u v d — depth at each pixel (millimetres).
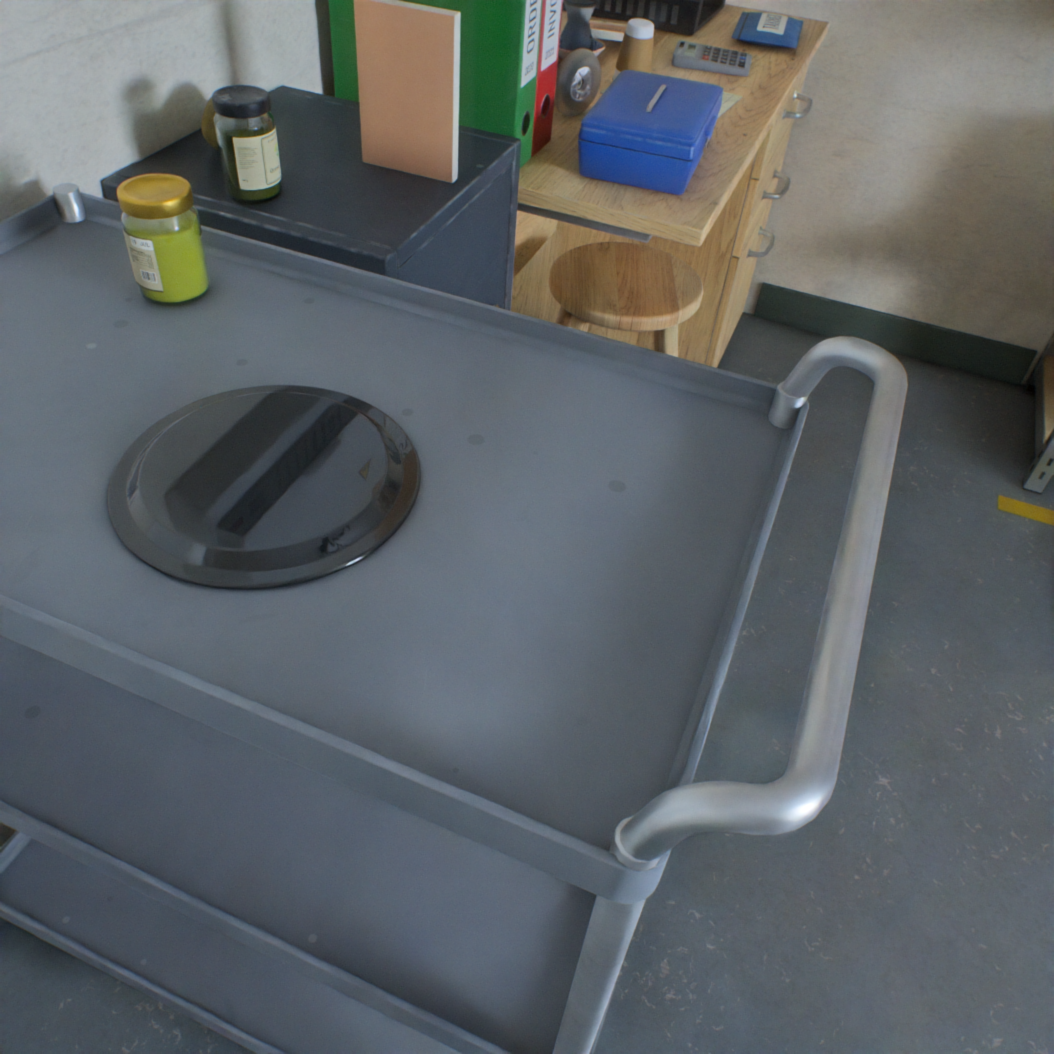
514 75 1227
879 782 1488
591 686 545
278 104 1200
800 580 1806
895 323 2375
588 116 1285
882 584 1811
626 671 555
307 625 566
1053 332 2233
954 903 1349
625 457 702
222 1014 1047
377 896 801
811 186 2256
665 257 1786
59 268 853
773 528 1909
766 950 1284
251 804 856
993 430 2203
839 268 2355
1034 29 1888
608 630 577
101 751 887
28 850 1171
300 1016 1050
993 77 1968
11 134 894
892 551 1880
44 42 897
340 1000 1065
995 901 1355
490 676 546
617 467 692
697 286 1710
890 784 1487
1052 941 1317
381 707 526
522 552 622
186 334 787
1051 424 2062
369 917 788
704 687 548
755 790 401
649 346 2189
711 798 401
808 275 2399
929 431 2185
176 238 776
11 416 694
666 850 429
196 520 607
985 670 1669
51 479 647
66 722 908
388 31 972
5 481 643
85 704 924
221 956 1092
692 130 1267
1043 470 1999
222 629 560
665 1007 1222
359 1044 1033
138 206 750
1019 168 2055
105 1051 1147
